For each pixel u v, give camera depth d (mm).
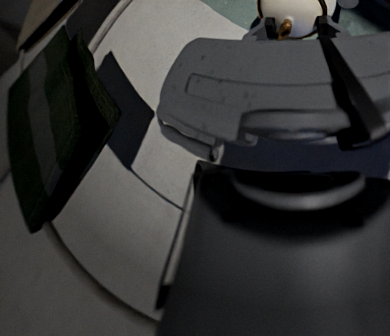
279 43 93
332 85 63
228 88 61
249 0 316
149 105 96
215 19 257
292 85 64
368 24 388
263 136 53
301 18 137
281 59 80
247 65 75
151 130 65
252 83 64
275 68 73
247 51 86
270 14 143
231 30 255
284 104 55
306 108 53
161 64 157
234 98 56
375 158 130
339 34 109
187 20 232
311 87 63
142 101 91
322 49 86
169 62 168
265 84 64
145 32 172
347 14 387
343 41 91
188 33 217
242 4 302
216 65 73
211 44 90
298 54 83
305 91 61
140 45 151
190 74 63
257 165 106
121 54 111
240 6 297
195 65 70
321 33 134
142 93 101
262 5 151
